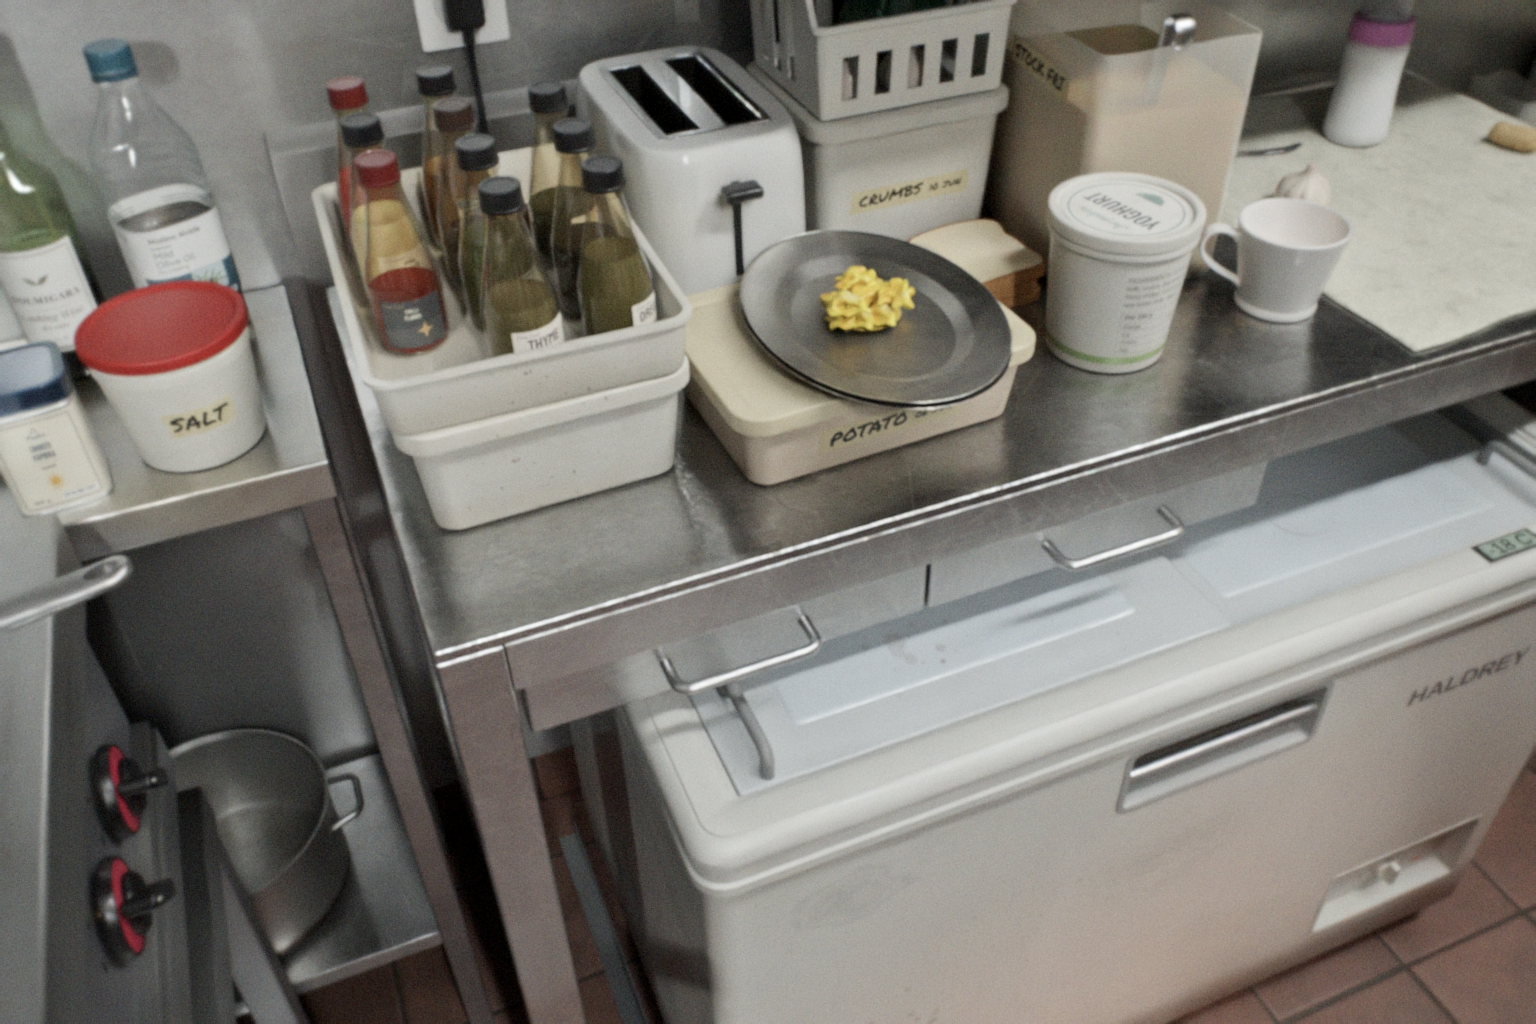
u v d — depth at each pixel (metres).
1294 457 1.394
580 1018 1.234
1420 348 1.153
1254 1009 1.646
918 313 1.057
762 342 1.015
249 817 1.634
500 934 1.755
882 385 0.960
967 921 1.207
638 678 1.017
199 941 1.081
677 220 1.098
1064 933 1.302
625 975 1.699
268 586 1.508
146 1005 0.912
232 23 1.142
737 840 0.989
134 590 1.442
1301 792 1.323
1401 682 1.264
